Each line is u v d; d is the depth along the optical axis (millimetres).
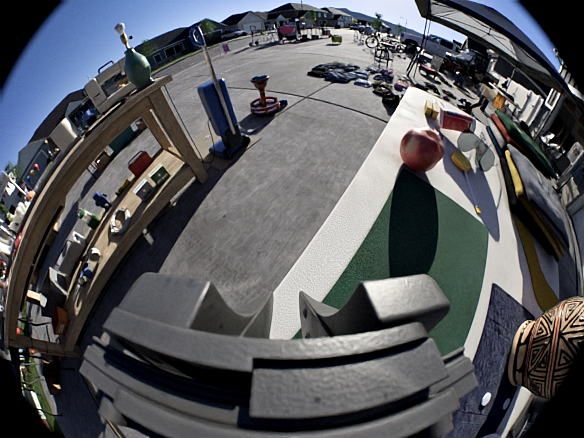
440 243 212
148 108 683
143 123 2174
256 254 1016
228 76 3046
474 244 201
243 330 52
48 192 326
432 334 155
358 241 233
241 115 1865
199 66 4967
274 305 202
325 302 196
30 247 263
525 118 2122
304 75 2537
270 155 1426
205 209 1210
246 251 1030
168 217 1211
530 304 114
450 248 206
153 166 1232
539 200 134
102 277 810
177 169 1152
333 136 1502
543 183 150
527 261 155
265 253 1015
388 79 2399
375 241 227
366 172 292
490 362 101
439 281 187
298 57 3539
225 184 1310
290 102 1931
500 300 144
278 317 194
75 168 461
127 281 964
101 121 502
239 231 1099
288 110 1817
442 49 4941
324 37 7540
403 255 212
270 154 1433
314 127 1594
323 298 201
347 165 1305
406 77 2573
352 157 1348
